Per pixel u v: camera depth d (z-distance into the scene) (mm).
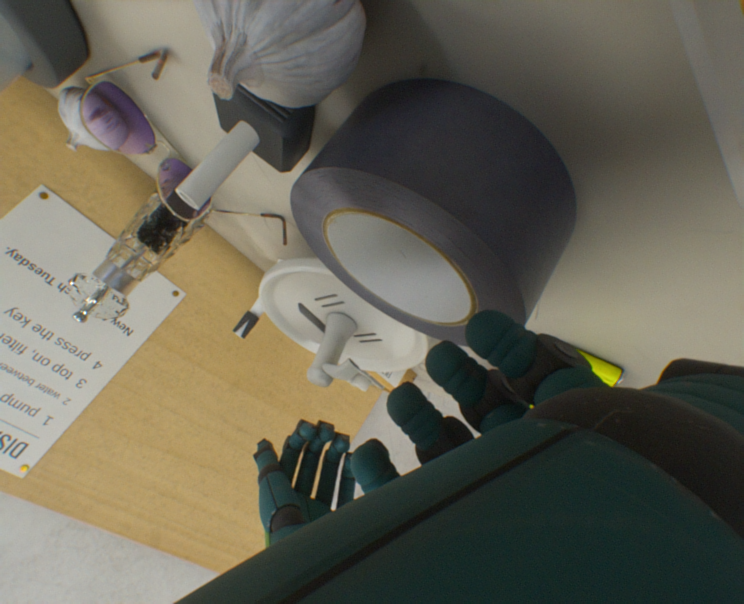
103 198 459
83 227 449
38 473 439
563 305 189
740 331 138
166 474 507
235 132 171
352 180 121
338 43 104
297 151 185
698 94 88
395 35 121
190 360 515
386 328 342
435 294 194
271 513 243
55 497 448
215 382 533
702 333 150
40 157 427
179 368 509
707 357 160
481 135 114
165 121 295
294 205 165
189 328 513
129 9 196
